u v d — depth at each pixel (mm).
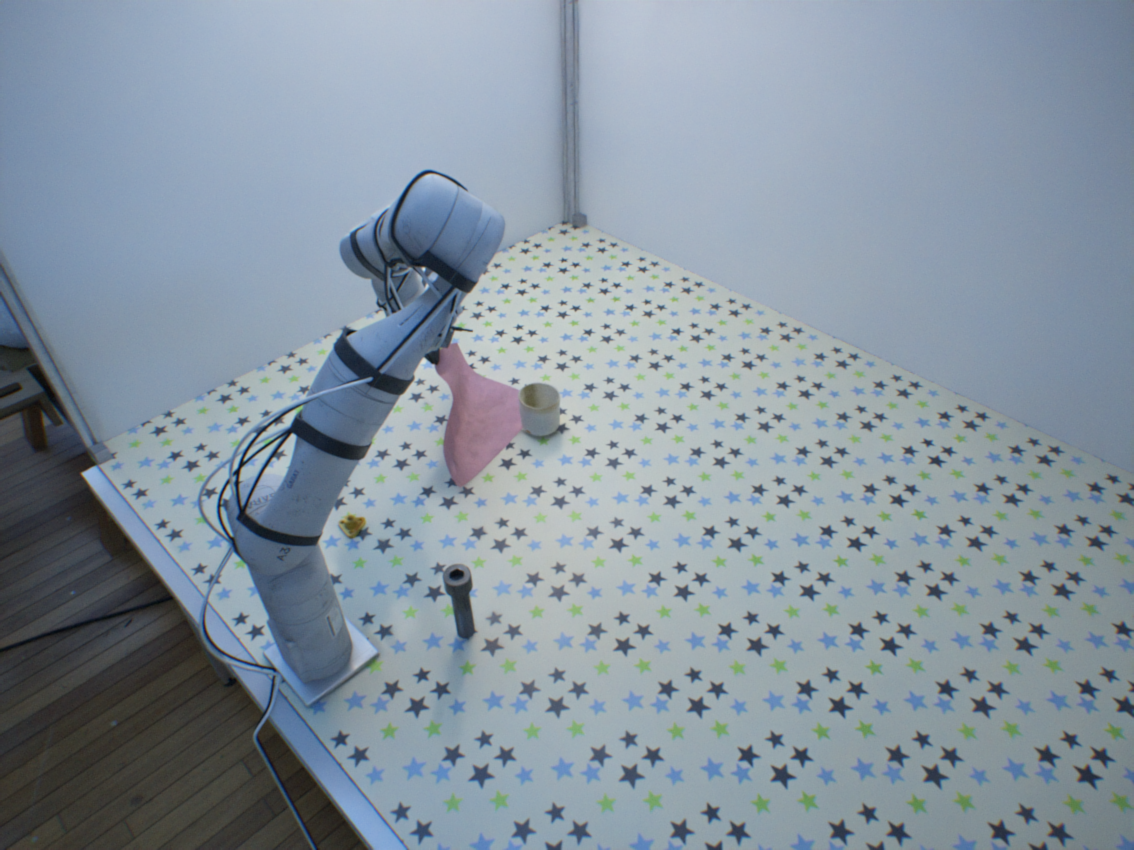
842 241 1645
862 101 1476
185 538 1377
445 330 887
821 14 1454
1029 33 1239
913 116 1424
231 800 1852
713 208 1842
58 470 2671
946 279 1525
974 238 1450
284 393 1664
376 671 1180
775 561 1317
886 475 1457
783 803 1029
